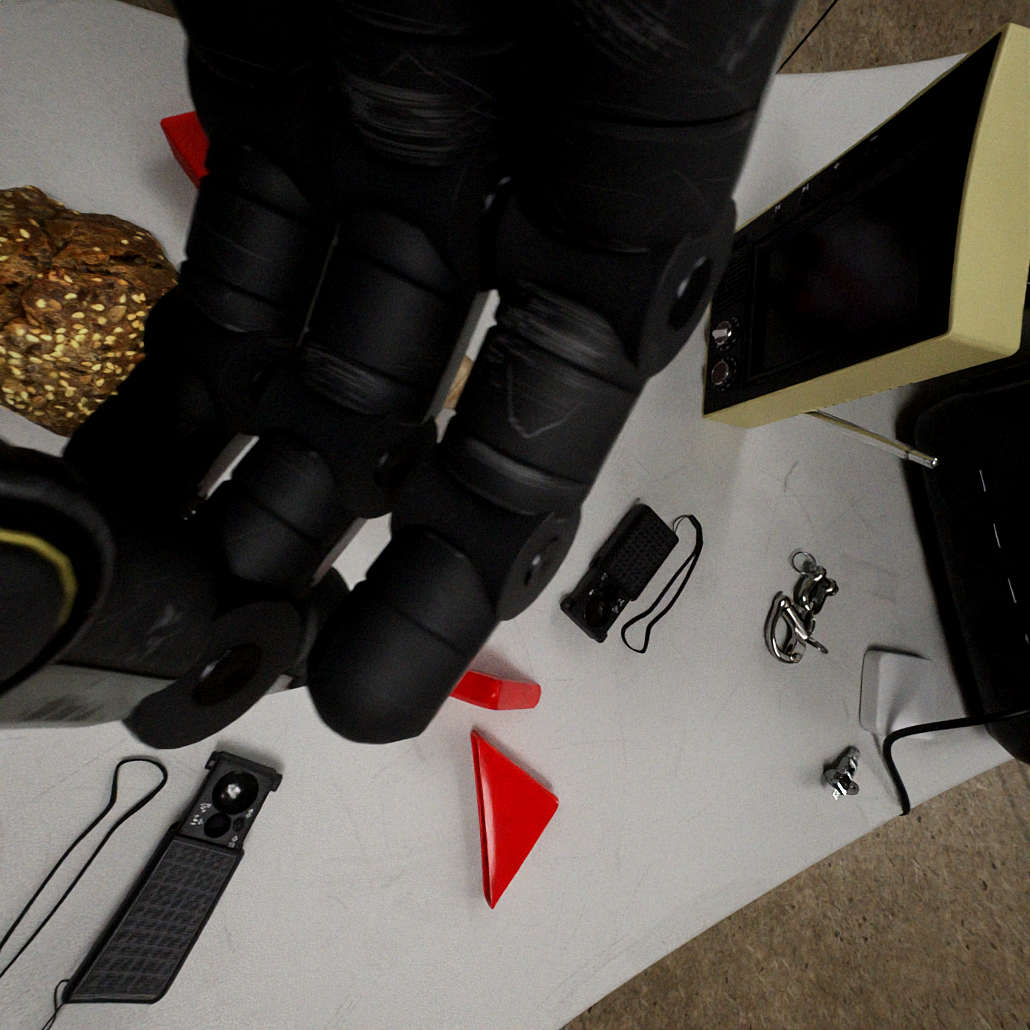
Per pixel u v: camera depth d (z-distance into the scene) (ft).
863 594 1.788
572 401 0.257
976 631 1.737
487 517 0.278
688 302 0.265
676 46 0.182
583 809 1.406
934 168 1.127
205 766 1.089
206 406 0.351
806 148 1.827
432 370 0.315
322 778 1.203
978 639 1.738
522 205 0.252
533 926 1.342
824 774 1.681
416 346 0.302
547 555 0.298
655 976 3.715
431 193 0.272
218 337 0.346
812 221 1.371
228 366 0.341
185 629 0.259
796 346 1.369
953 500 1.721
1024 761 1.775
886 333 1.153
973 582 1.712
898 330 1.132
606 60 0.188
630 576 1.421
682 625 1.546
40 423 1.034
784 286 1.430
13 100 1.119
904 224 1.175
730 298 1.569
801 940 4.133
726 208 0.246
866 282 1.227
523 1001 1.322
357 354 0.298
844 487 1.792
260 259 0.332
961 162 1.089
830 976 4.188
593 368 0.254
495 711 1.344
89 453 0.336
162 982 1.037
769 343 1.447
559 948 1.360
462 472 0.275
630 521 1.449
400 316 0.294
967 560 1.726
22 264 0.981
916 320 1.104
